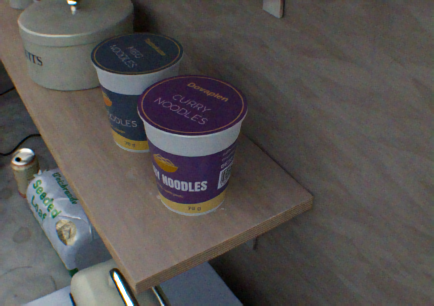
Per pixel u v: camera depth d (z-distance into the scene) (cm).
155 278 41.0
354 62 38.1
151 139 41.3
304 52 43.0
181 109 41.2
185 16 59.2
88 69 61.0
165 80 44.8
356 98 39.3
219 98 42.6
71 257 90.4
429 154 34.5
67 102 60.4
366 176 41.4
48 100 60.7
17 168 106.7
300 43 43.0
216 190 44.6
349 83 39.5
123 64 47.0
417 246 38.4
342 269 48.7
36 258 100.1
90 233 90.7
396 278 41.9
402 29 32.8
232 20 50.9
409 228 38.7
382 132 38.0
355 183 42.9
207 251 43.2
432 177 34.9
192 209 45.4
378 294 44.8
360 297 47.5
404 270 40.6
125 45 50.2
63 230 91.4
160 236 44.0
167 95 42.8
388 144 37.9
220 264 76.1
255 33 48.3
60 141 54.2
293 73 45.3
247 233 45.2
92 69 61.3
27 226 107.0
